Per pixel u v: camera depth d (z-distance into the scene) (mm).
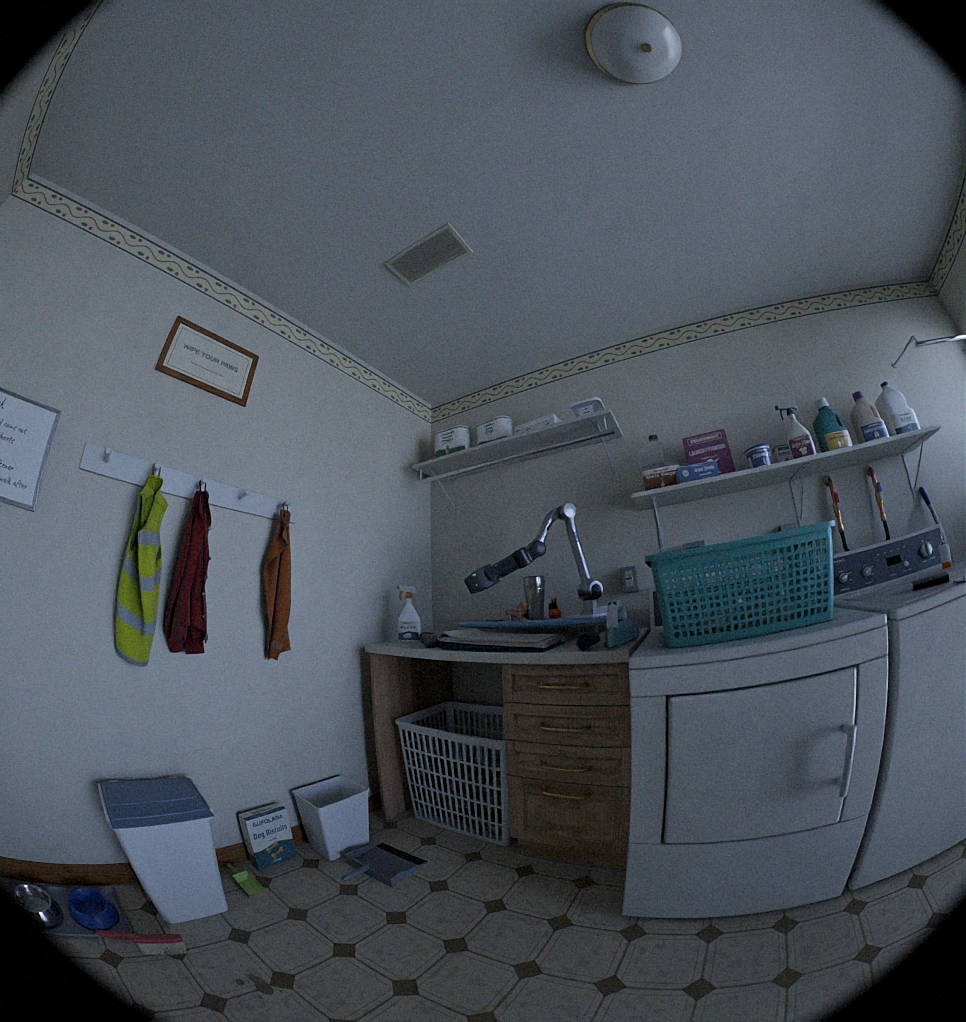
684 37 401
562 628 1675
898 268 928
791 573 972
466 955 465
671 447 1625
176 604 860
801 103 455
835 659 546
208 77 402
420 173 967
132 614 729
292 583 1364
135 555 785
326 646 1430
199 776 769
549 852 941
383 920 593
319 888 695
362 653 1590
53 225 451
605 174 969
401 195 1046
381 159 891
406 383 2250
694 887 501
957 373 771
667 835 606
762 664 644
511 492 2026
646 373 1770
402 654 1372
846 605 780
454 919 628
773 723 581
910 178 436
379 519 1893
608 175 972
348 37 444
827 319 1266
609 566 1654
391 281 1453
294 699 1218
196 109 491
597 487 1778
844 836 341
